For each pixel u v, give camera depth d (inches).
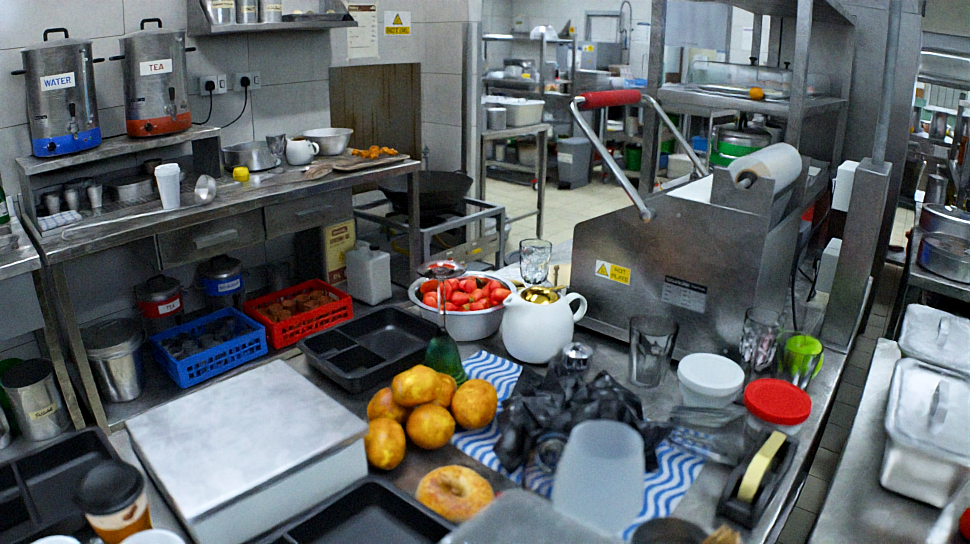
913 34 82.28
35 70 64.00
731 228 34.26
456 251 118.52
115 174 85.67
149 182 81.70
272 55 103.91
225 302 99.36
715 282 35.93
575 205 203.30
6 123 70.52
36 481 25.48
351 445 27.17
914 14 81.03
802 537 63.56
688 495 27.66
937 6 197.81
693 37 280.99
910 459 24.72
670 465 29.86
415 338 42.62
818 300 49.87
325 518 24.69
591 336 43.63
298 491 25.34
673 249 37.33
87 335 73.00
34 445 63.64
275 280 109.46
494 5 337.03
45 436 64.78
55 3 70.95
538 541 19.78
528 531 20.24
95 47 78.20
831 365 39.08
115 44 80.65
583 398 34.21
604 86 225.14
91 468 21.29
